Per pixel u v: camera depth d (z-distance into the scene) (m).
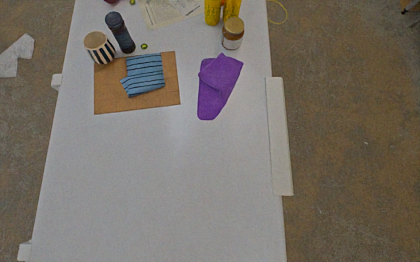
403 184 1.580
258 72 0.844
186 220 0.715
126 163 0.763
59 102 0.824
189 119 0.800
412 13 1.939
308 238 1.500
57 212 0.726
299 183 1.591
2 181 1.623
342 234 1.503
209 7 0.807
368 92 1.759
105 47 0.785
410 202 1.549
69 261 0.689
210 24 0.886
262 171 0.751
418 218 1.522
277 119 0.791
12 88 1.810
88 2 0.936
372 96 1.750
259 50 0.867
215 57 0.862
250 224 0.709
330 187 1.581
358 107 1.729
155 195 0.736
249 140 0.778
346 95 1.756
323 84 1.782
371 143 1.657
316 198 1.564
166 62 0.856
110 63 0.858
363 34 1.893
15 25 1.963
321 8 1.965
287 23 1.931
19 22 1.971
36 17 1.982
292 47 1.870
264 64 0.852
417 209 1.537
